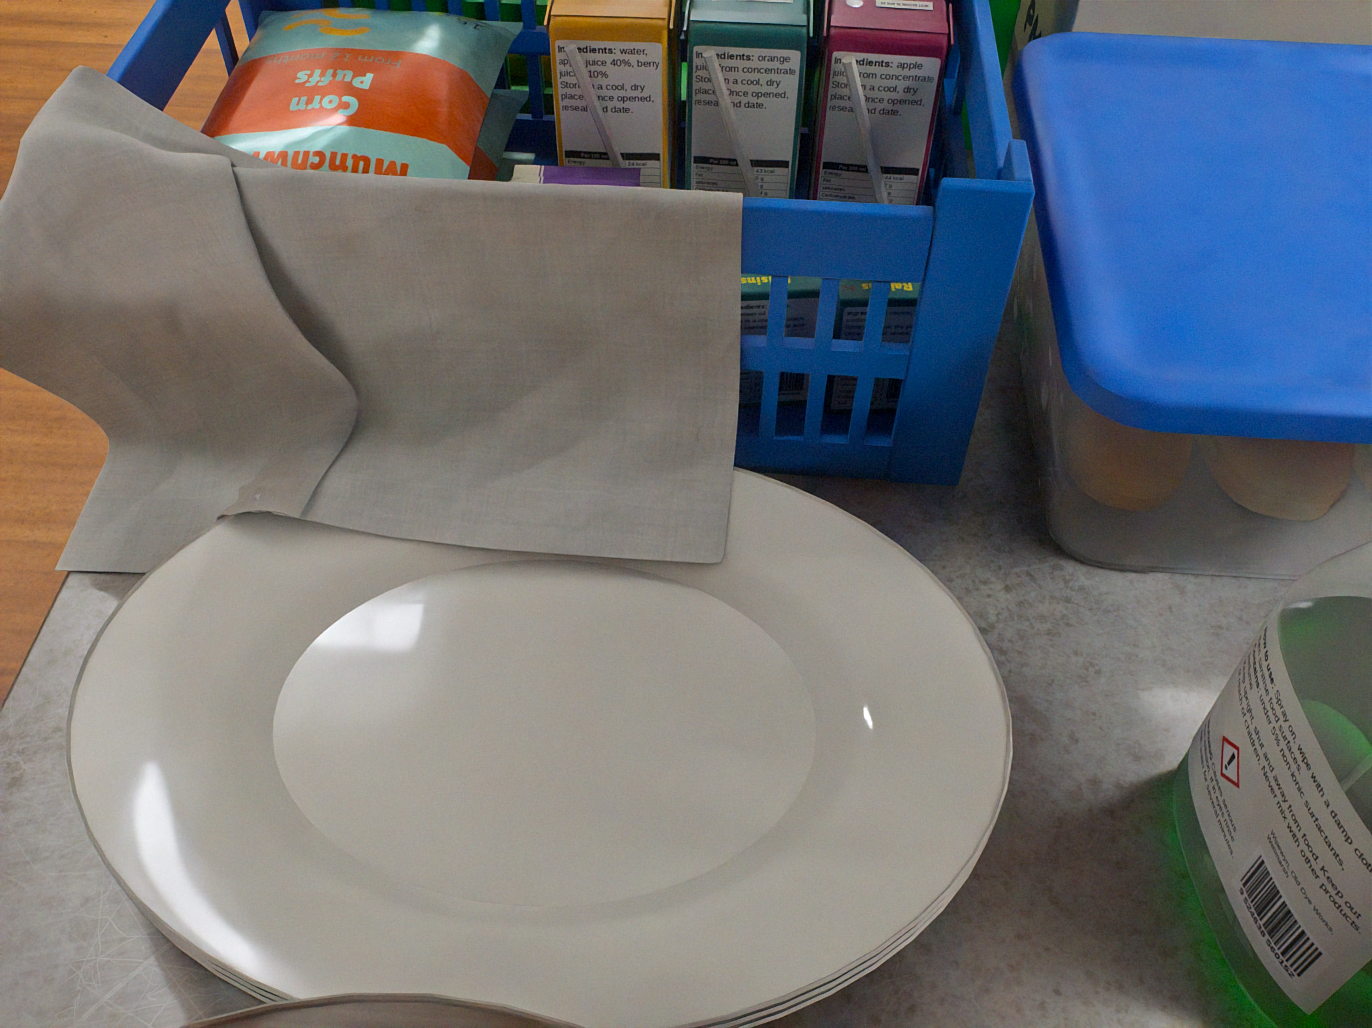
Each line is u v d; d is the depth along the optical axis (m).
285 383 0.482
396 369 0.477
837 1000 0.376
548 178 0.516
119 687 0.405
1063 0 0.612
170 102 1.138
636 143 0.538
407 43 0.520
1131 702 0.445
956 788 0.385
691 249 0.427
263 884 0.365
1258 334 0.420
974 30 0.497
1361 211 0.465
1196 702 0.446
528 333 0.461
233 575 0.436
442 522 0.455
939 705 0.406
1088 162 0.483
